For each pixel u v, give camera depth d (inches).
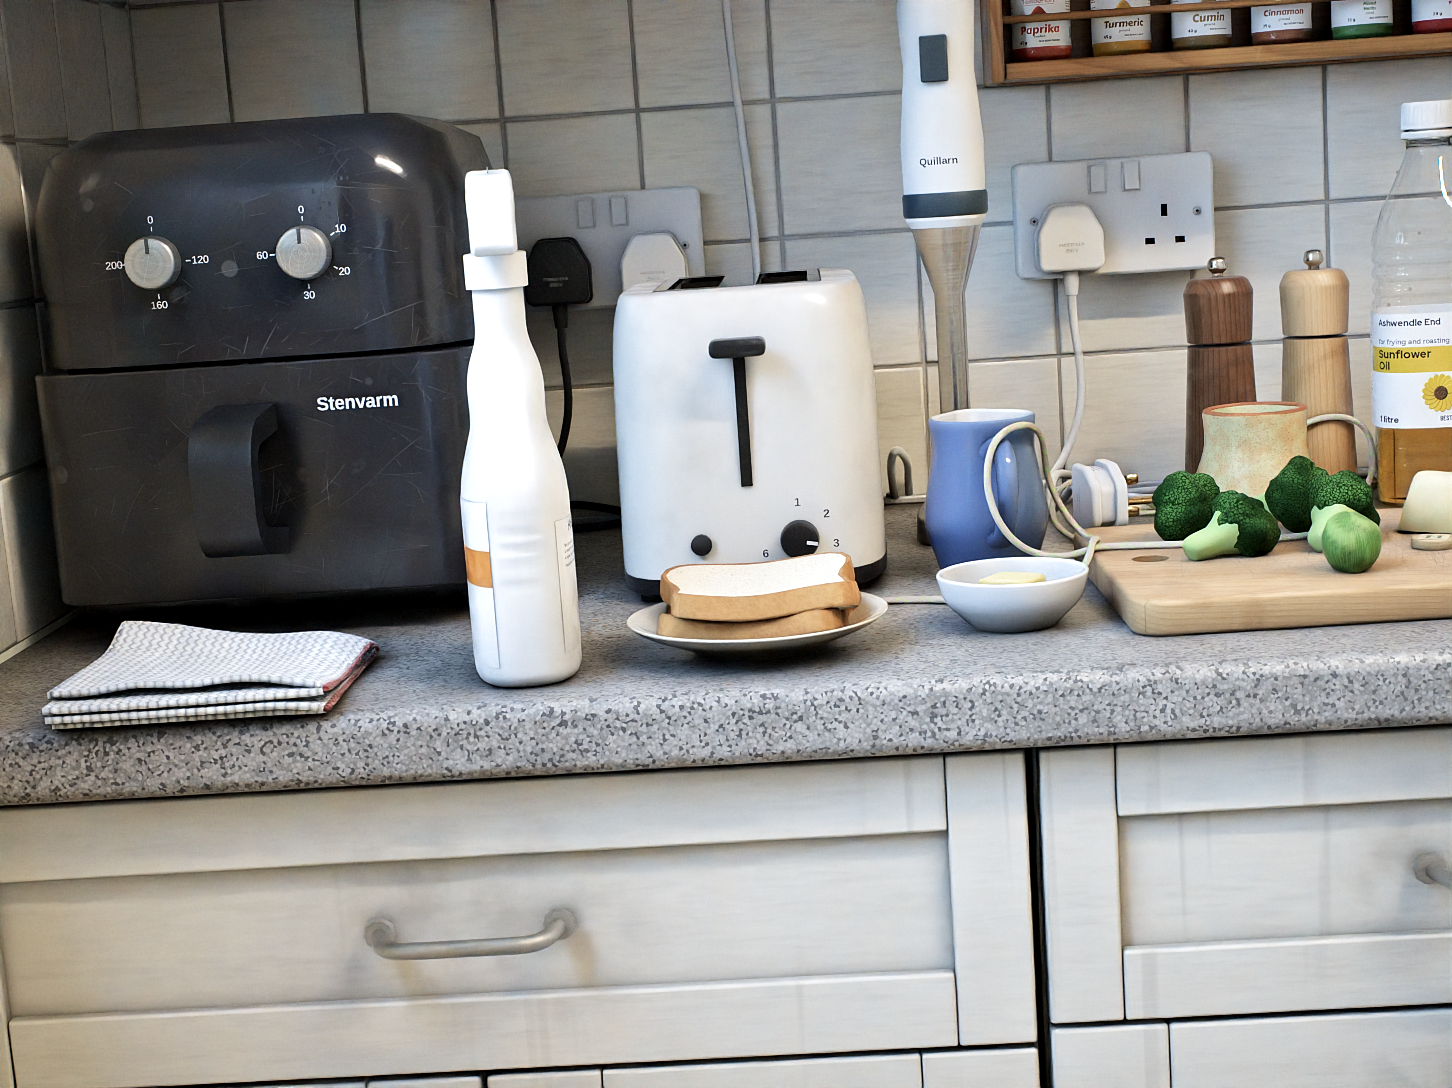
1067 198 63.63
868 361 53.24
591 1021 45.65
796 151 64.99
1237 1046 45.27
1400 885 44.85
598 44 64.64
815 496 52.18
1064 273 63.37
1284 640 44.80
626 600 54.04
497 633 44.86
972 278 65.45
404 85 65.04
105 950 46.04
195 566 52.02
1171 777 44.34
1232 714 43.31
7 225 53.98
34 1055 46.20
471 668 47.45
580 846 45.01
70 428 51.59
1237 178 64.68
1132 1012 45.22
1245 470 55.98
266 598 54.11
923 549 58.35
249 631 53.37
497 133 65.19
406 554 51.80
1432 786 44.19
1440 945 44.75
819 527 52.30
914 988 45.29
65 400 51.48
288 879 45.63
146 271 50.34
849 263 65.50
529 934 45.66
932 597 50.91
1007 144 64.74
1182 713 43.34
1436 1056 45.16
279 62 65.05
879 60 64.45
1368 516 50.14
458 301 52.23
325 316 50.90
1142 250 63.82
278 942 45.88
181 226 50.65
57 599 55.91
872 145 64.88
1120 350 65.75
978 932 45.04
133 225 50.68
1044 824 44.62
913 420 66.24
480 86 64.98
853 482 52.46
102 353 51.32
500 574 44.58
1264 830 44.75
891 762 44.48
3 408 52.97
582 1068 46.05
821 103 64.73
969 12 56.53
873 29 64.31
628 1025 45.64
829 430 52.03
